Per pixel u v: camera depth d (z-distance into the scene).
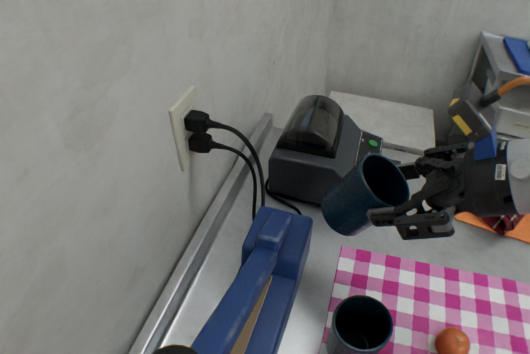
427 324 0.527
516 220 0.634
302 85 1.372
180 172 0.554
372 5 1.700
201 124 0.511
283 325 0.479
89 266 0.377
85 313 0.381
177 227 0.582
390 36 1.775
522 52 1.394
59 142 0.304
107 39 0.334
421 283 0.582
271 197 0.735
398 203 0.439
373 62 1.902
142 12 0.375
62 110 0.299
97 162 0.361
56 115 0.293
